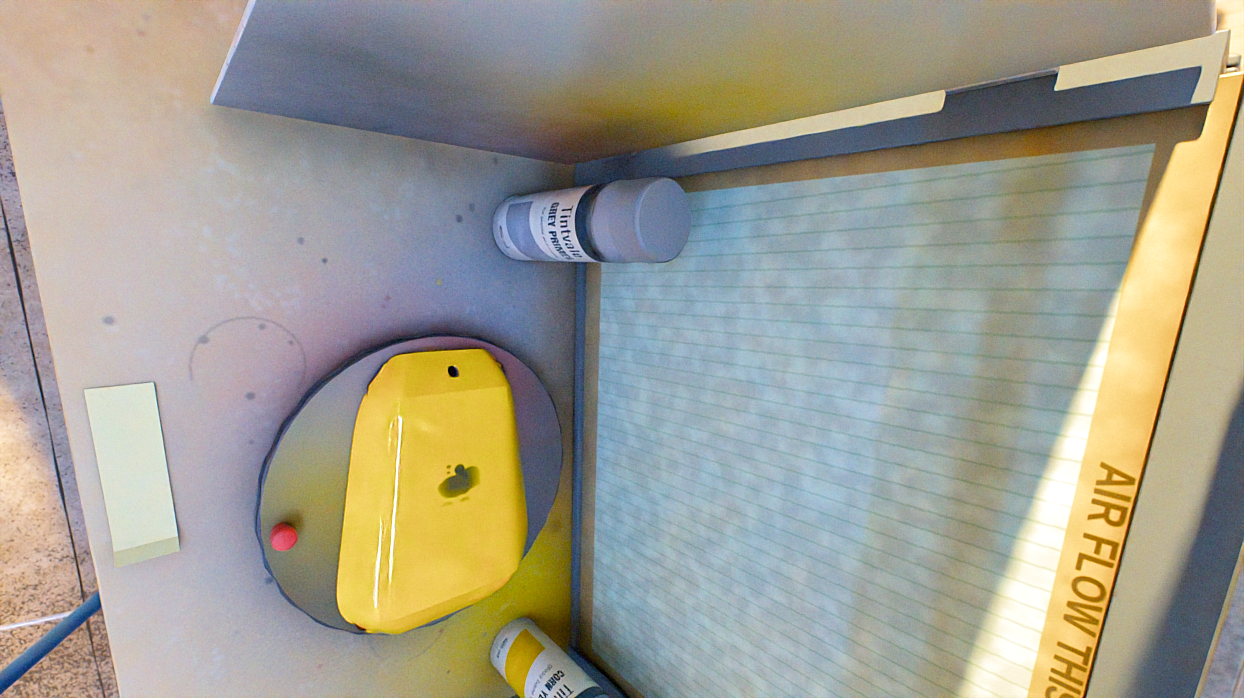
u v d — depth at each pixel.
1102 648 0.279
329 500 0.434
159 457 0.380
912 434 0.349
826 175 0.373
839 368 0.382
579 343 0.608
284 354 0.422
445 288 0.501
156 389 0.373
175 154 0.358
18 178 0.314
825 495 0.402
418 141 0.461
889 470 0.363
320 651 0.484
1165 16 0.206
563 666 0.561
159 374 0.373
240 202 0.386
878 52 0.248
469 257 0.511
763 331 0.427
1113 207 0.264
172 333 0.374
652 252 0.385
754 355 0.436
